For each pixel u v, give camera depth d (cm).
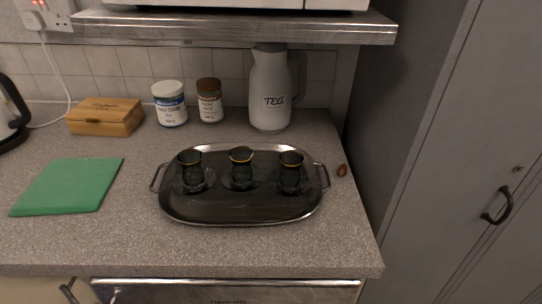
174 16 49.8
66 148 79.5
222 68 93.8
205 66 93.4
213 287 57.0
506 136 56.8
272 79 77.9
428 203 67.9
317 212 63.3
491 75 49.3
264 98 80.8
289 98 84.0
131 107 86.1
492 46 46.4
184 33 49.7
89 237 56.6
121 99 90.0
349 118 100.8
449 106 52.8
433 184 64.3
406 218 71.0
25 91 98.1
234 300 60.1
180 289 57.3
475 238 75.9
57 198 63.3
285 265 52.9
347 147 102.7
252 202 64.8
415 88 56.9
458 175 62.8
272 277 55.0
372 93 79.6
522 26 44.6
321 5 49.4
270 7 49.6
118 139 83.5
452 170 61.9
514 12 43.4
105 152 78.5
